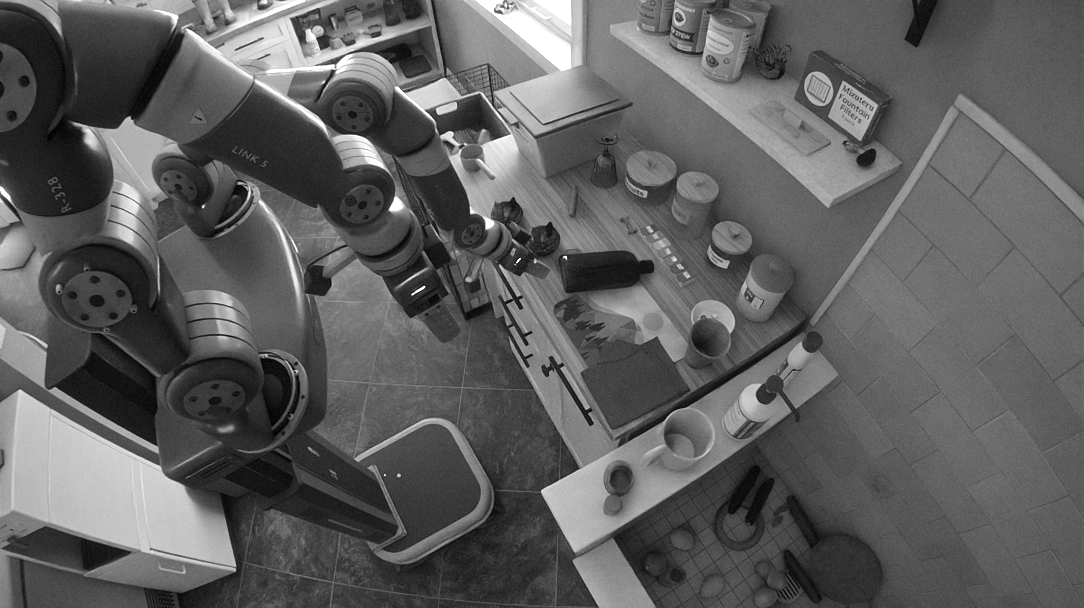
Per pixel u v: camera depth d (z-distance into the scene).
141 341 0.288
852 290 0.860
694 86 0.753
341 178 0.331
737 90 0.744
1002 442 0.617
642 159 1.197
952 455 0.736
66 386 0.367
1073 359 0.460
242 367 0.374
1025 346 0.539
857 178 0.623
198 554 1.234
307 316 0.559
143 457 1.241
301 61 2.514
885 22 0.563
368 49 3.207
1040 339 0.510
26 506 0.619
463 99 1.716
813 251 0.933
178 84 0.209
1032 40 0.375
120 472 1.042
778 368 0.913
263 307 0.550
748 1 0.746
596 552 1.190
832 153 0.654
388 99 0.521
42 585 0.721
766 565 1.226
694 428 0.873
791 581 1.206
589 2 1.252
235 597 1.382
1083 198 0.393
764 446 1.412
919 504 0.854
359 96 0.498
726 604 1.184
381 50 3.270
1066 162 0.400
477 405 1.863
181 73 0.208
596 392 0.920
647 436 0.923
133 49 0.178
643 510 0.841
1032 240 0.481
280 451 0.811
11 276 2.317
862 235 0.795
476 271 0.828
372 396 1.880
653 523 1.330
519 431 1.803
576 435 1.438
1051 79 0.375
